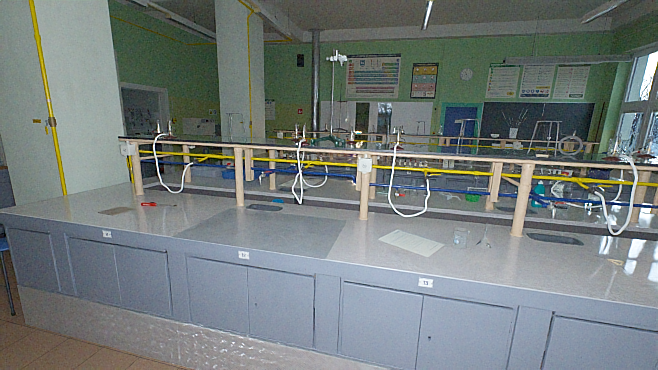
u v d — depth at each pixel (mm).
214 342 1665
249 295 1534
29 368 1724
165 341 1763
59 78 2237
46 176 2336
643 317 1074
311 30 7404
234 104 5103
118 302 1795
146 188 2723
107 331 1877
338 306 1414
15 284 2560
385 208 2328
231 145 2065
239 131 5186
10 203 3436
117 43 5350
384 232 1705
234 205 2148
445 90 7240
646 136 5447
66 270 1854
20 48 2132
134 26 5654
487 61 6892
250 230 1671
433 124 7465
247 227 1715
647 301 1093
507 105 6956
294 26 7012
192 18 6858
